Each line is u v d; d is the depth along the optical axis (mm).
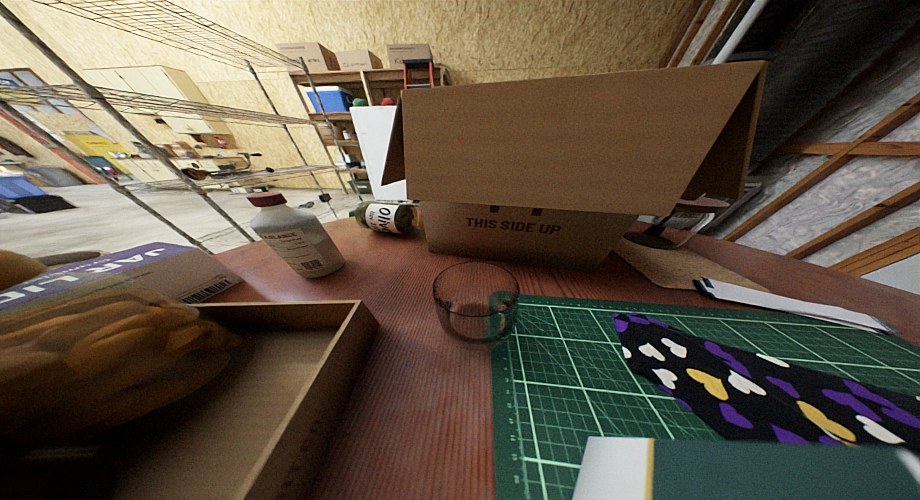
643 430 134
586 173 182
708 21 2108
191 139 4054
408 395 155
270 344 192
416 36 2649
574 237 265
